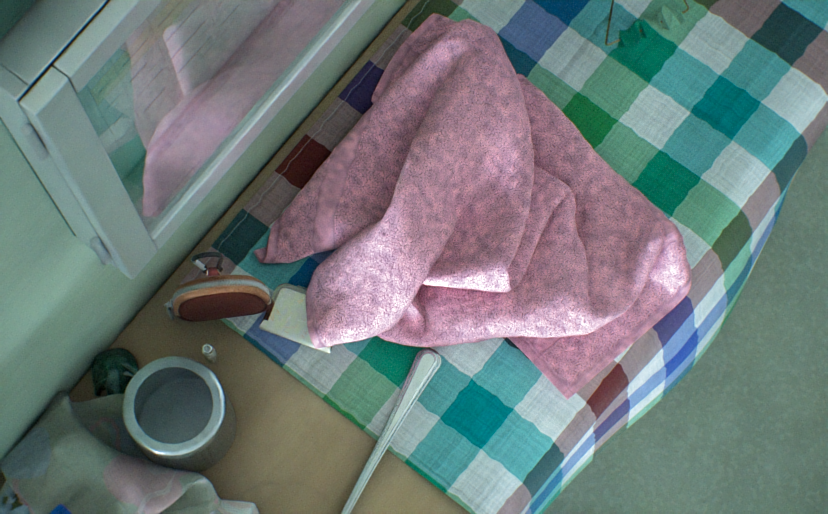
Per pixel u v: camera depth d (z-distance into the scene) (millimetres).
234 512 1803
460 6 1949
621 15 1942
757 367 2665
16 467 1797
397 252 1805
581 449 1933
